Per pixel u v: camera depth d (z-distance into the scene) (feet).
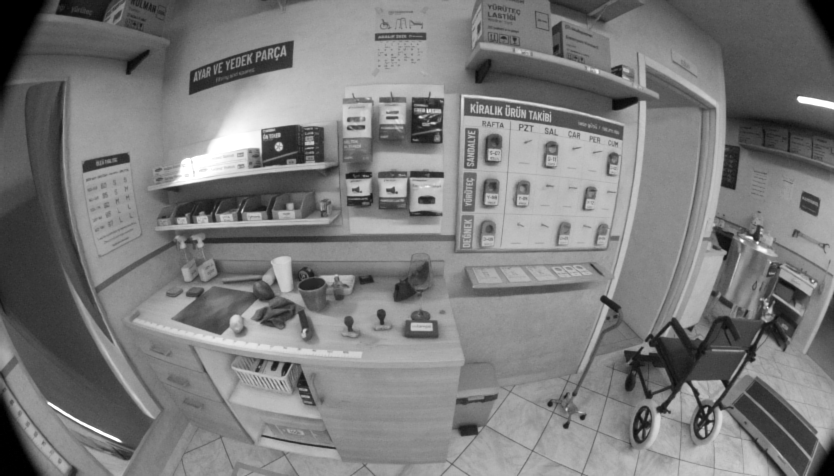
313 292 2.806
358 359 2.255
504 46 2.207
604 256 4.107
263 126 3.039
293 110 3.014
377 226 3.622
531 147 3.344
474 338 4.488
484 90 3.102
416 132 2.940
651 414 2.901
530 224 3.739
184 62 2.432
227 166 2.701
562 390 4.763
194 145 2.934
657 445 2.846
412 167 3.374
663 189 5.226
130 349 2.093
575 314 4.507
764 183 4.781
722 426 2.384
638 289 6.277
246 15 2.362
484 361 4.720
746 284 3.951
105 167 1.698
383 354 2.340
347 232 3.670
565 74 2.576
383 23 2.689
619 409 3.955
